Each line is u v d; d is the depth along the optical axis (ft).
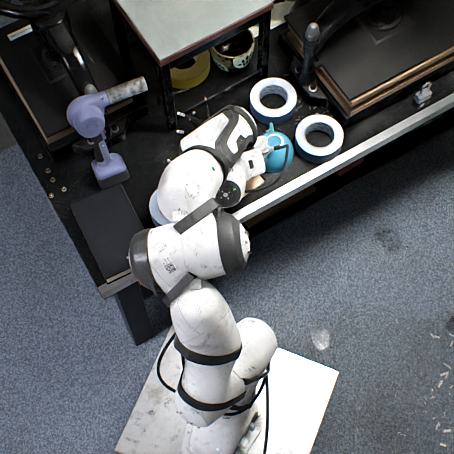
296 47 7.007
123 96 6.132
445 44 6.728
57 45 6.154
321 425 7.684
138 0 6.241
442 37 6.740
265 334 5.302
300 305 8.209
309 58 6.603
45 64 6.645
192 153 4.992
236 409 5.616
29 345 8.076
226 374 4.983
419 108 6.932
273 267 8.395
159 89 7.076
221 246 4.484
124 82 6.658
